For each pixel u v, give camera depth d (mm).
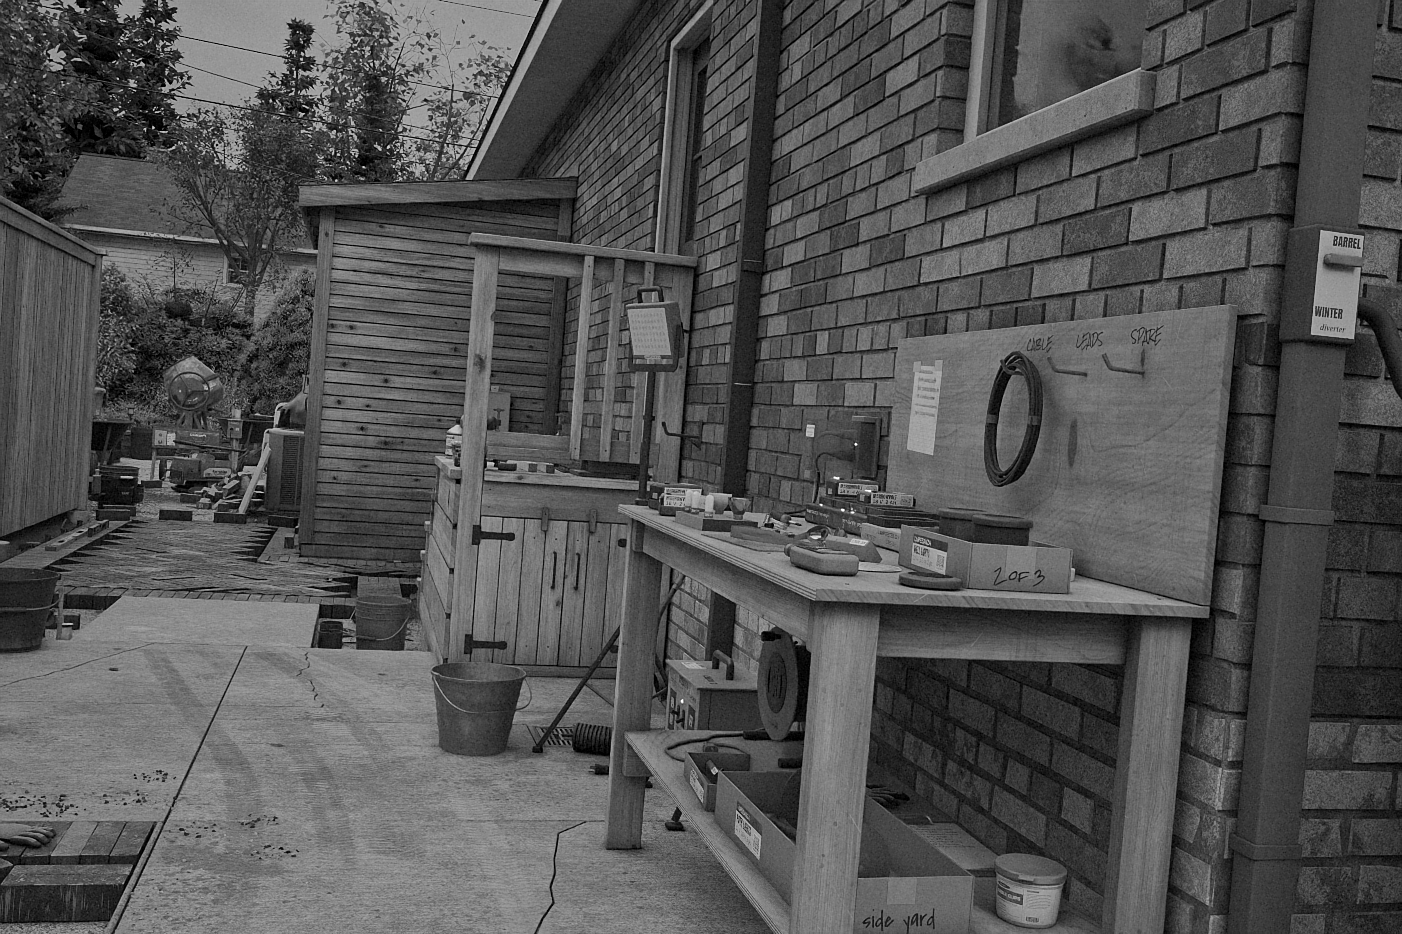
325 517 8615
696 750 3123
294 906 2752
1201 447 2027
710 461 4981
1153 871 2043
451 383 8768
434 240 8690
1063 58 3545
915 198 3270
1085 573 2323
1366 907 2066
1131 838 2030
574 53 8144
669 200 6323
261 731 4133
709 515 2688
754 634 4311
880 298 3432
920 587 1943
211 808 3345
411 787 3662
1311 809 2030
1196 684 2052
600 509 5340
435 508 6372
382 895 2851
